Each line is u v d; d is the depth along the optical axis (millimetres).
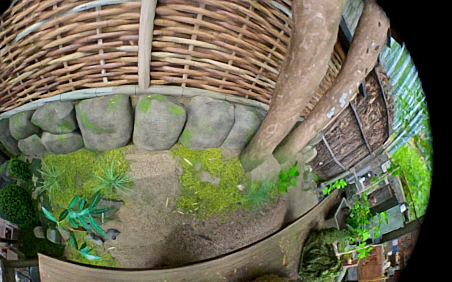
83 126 570
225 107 729
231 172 993
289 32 373
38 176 579
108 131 661
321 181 1870
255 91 818
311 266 295
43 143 540
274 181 1138
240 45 517
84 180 735
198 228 965
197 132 831
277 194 1161
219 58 585
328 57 192
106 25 290
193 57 571
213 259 383
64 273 185
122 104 602
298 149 910
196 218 966
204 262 369
